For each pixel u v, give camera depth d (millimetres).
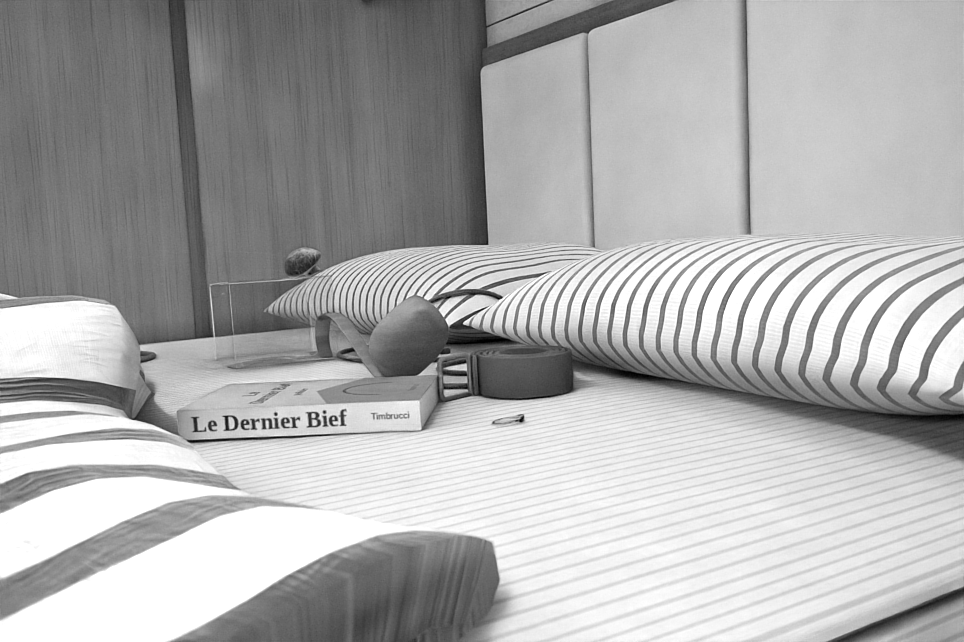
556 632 351
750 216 1232
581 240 1543
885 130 1048
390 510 484
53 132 1434
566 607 370
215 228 1571
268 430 678
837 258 657
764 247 723
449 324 1050
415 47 1744
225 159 1573
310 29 1637
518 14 1728
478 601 357
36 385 571
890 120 1042
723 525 452
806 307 616
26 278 1427
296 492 525
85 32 1449
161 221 1526
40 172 1429
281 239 1632
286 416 676
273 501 368
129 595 275
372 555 294
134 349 628
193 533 316
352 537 311
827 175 1120
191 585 279
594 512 471
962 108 969
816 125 1127
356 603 283
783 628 358
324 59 1653
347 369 1022
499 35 1783
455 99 1794
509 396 766
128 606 268
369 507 491
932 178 1006
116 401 609
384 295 1207
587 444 606
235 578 280
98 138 1469
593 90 1481
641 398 747
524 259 1197
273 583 275
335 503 500
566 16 1600
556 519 462
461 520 464
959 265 609
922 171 1015
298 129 1636
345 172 1686
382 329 825
